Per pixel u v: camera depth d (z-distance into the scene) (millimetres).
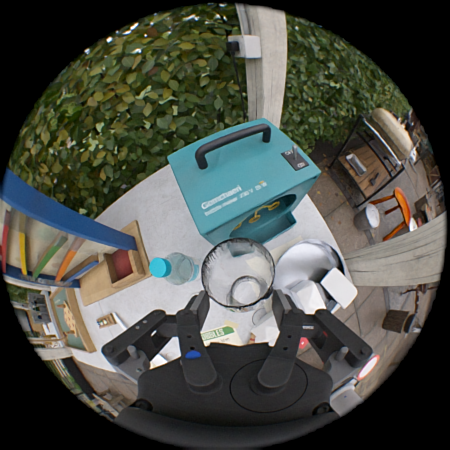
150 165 591
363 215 875
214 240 266
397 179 1019
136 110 334
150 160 589
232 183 224
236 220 225
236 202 214
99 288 411
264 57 177
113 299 411
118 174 527
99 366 302
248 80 308
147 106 343
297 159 220
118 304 403
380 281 199
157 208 481
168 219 463
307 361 753
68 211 185
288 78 388
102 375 775
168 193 491
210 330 352
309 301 287
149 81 263
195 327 67
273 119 432
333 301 307
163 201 485
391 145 370
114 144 404
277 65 205
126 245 377
